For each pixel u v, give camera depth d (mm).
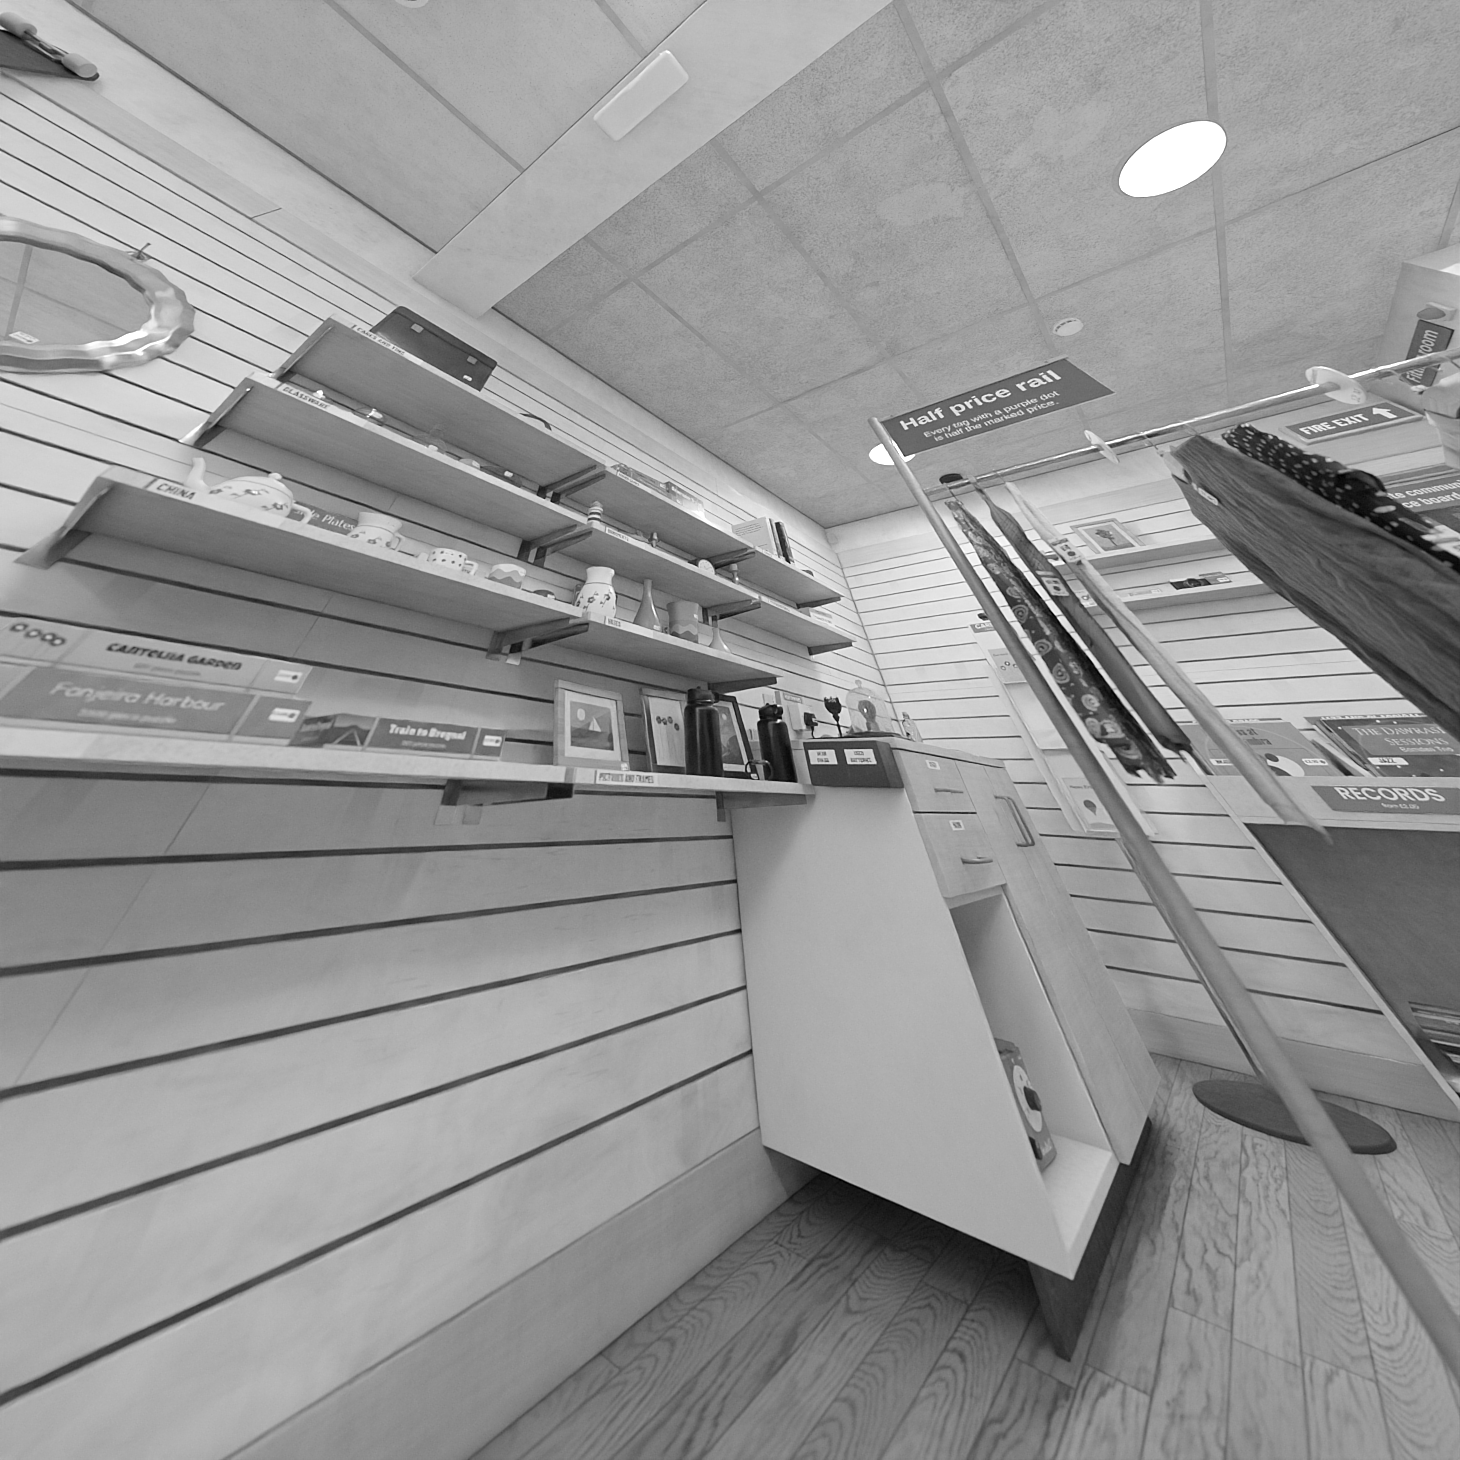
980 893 1138
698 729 1138
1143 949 1652
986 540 1010
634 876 1066
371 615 993
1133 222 1678
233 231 1311
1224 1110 1214
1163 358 2178
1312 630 1905
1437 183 1547
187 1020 580
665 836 1177
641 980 955
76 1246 468
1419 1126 1202
